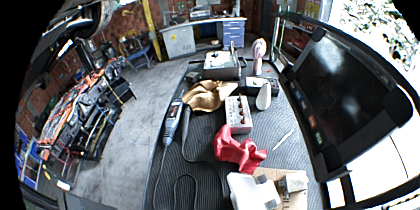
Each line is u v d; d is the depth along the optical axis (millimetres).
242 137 371
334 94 153
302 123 217
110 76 859
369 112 95
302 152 339
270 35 3194
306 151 340
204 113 426
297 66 243
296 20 262
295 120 404
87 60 1365
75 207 355
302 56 224
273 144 356
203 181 305
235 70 486
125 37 2767
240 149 287
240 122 359
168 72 2307
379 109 79
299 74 237
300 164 320
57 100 1519
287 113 421
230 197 283
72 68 2140
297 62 242
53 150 357
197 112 430
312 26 1598
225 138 309
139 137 1427
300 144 353
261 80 460
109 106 1885
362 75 98
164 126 403
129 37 2854
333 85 153
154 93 1917
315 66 189
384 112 72
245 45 3091
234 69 482
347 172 124
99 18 509
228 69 480
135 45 3006
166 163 332
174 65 2483
